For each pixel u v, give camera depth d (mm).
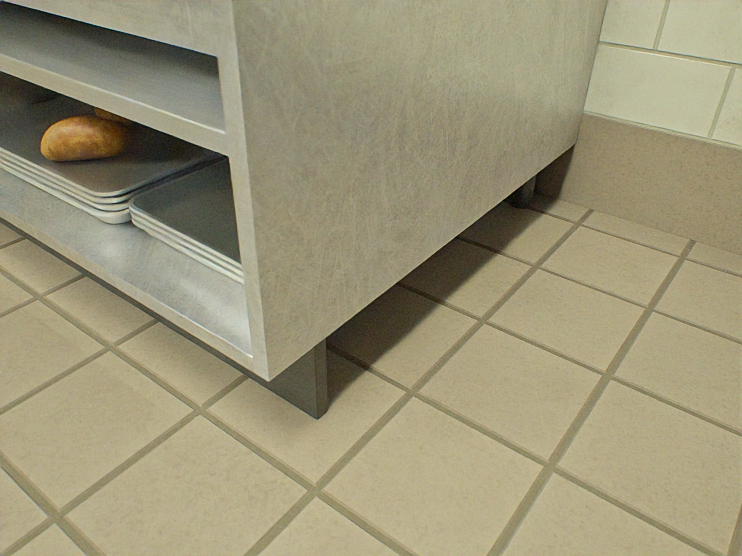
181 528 511
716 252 891
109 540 501
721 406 637
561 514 528
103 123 739
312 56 417
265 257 453
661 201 921
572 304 780
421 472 562
